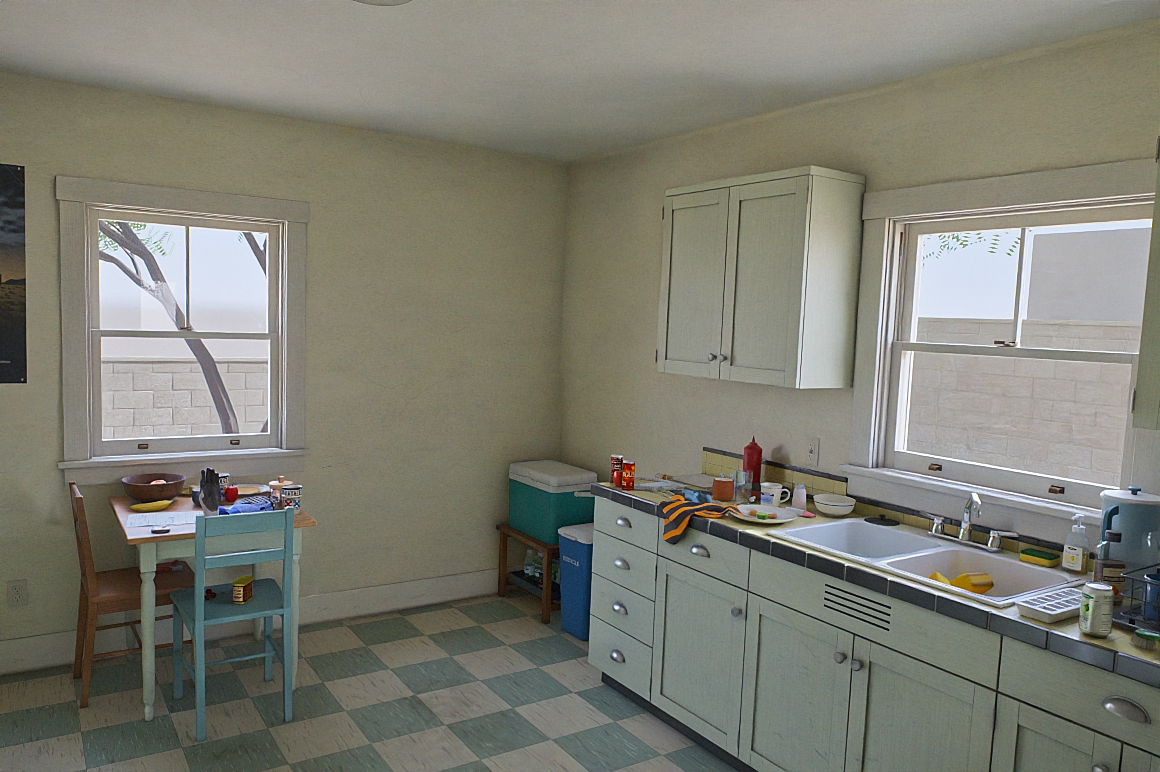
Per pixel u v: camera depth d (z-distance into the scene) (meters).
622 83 3.270
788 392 3.587
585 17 2.570
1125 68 2.474
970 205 2.860
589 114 3.786
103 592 3.419
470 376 4.753
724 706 3.045
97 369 3.785
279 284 4.178
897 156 3.121
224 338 4.067
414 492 4.635
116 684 3.598
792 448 3.574
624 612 3.513
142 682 3.627
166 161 3.811
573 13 2.540
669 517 3.178
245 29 2.802
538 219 4.894
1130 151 2.467
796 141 3.524
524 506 4.715
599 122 3.932
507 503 4.967
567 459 5.051
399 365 4.515
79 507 3.302
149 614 3.249
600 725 3.403
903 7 2.391
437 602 4.758
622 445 4.585
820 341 3.180
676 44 2.787
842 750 2.596
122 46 3.039
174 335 3.945
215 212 3.922
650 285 4.356
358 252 4.334
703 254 3.554
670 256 3.726
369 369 4.427
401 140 4.400
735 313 3.402
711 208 3.508
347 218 4.286
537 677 3.834
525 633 4.362
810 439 3.484
